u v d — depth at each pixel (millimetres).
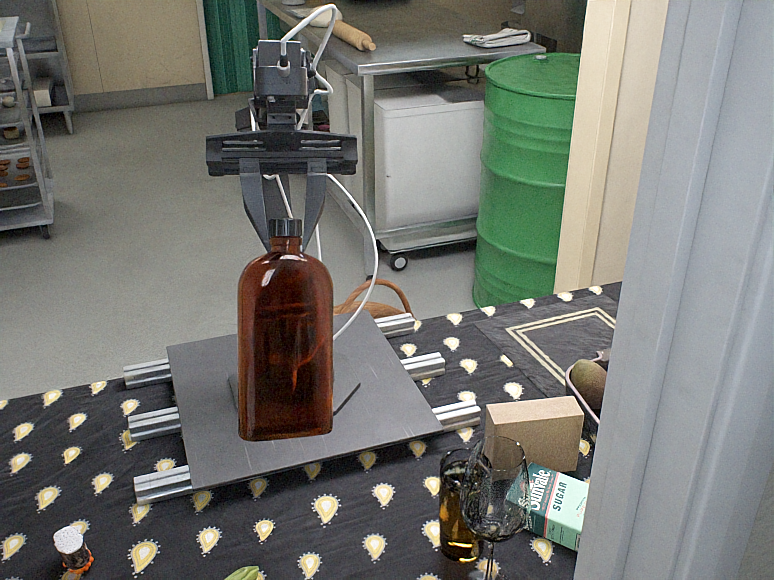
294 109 756
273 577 986
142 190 4074
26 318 2954
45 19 4977
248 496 1111
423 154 3026
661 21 1860
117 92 5341
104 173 4294
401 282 3184
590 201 2029
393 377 1299
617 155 2000
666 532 572
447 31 3185
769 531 615
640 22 1841
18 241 3544
